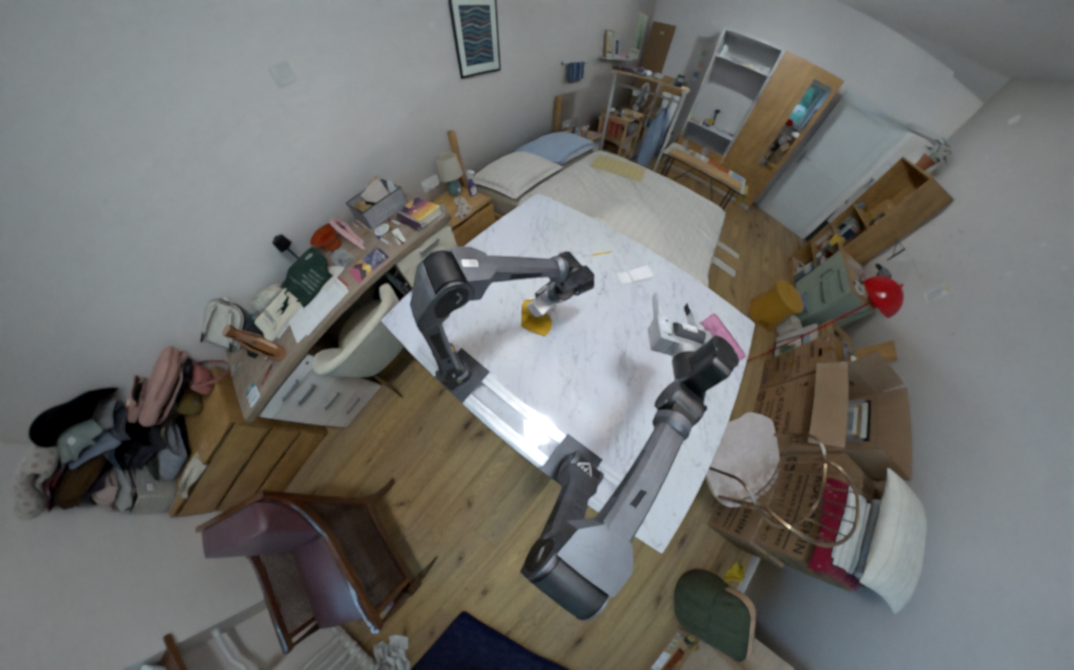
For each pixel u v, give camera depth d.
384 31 0.573
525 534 1.174
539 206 1.045
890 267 0.896
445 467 1.331
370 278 0.969
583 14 1.136
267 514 0.463
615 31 1.485
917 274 0.655
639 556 1.095
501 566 1.086
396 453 1.350
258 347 0.665
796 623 0.481
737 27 1.186
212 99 0.295
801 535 0.412
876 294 0.514
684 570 1.028
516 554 1.121
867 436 0.668
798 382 1.136
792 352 1.321
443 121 1.195
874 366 0.683
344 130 0.800
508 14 0.855
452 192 1.533
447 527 1.176
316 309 0.899
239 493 0.784
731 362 0.267
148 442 0.379
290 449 1.071
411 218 1.057
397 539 1.119
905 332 0.694
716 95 1.999
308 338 0.840
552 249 0.922
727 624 0.599
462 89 1.109
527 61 1.241
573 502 0.334
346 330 1.186
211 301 0.650
